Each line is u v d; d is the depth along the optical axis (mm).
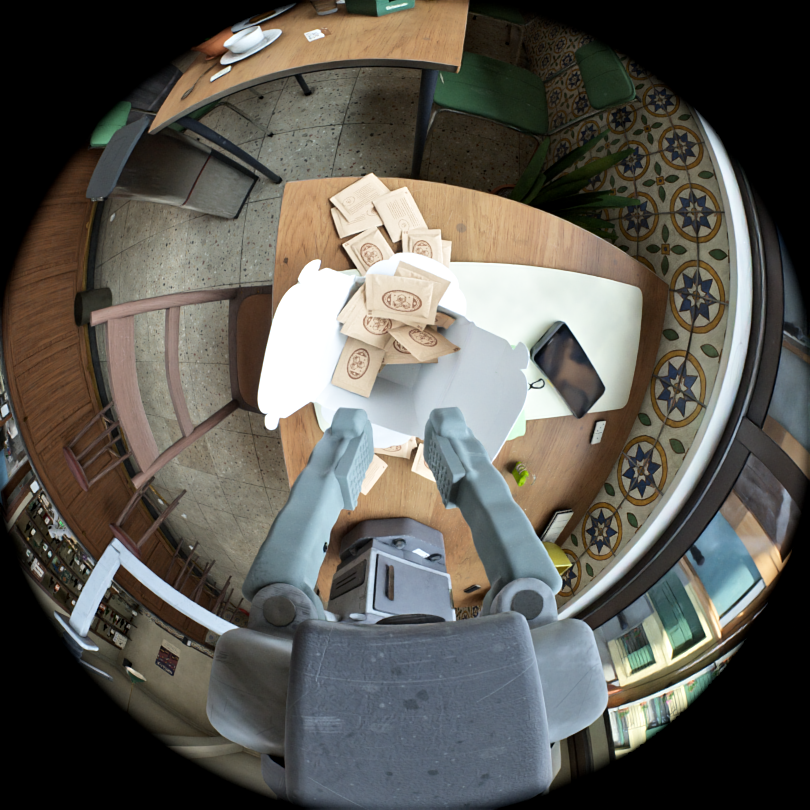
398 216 261
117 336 241
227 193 611
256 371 640
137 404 334
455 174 756
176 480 1475
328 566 573
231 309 576
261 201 774
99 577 84
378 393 318
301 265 290
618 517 424
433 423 118
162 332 995
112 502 1098
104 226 545
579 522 566
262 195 760
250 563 1924
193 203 488
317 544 73
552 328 310
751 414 142
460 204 257
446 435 114
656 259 308
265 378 153
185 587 1859
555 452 419
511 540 69
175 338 405
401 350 291
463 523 491
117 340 244
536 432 399
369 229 270
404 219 264
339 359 292
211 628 179
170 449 431
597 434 396
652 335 317
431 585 404
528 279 294
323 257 287
